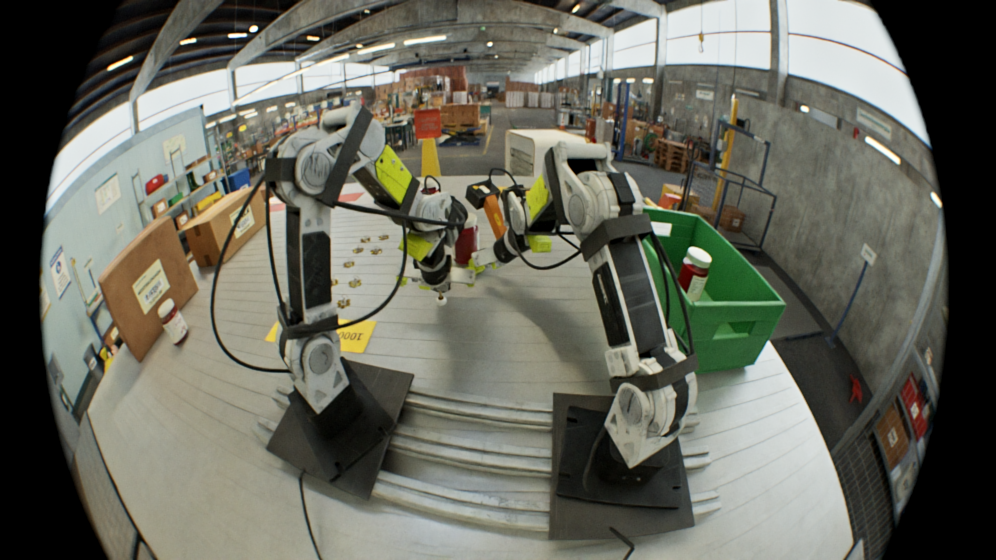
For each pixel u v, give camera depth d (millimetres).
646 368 248
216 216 771
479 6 16127
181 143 2712
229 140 12314
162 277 508
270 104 15618
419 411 435
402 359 528
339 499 312
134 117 3663
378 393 422
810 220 2184
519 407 418
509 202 511
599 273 298
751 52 5106
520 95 27391
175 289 576
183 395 370
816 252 2116
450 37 23758
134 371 352
